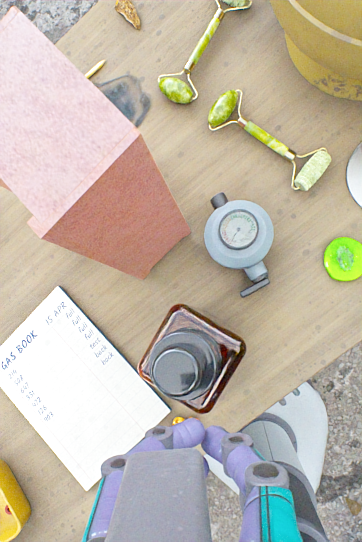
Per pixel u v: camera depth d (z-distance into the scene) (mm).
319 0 279
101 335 449
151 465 64
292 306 416
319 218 413
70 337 456
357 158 404
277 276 420
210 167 437
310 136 417
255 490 107
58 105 214
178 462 64
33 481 470
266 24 429
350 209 407
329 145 413
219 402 429
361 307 402
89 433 448
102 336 448
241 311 427
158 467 63
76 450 451
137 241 332
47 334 462
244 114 431
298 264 416
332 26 290
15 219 484
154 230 342
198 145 441
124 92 459
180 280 441
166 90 429
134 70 458
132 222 291
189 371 207
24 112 218
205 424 431
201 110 441
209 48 441
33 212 215
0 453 480
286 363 416
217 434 143
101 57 467
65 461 453
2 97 221
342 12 274
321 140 415
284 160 422
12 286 483
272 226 387
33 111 217
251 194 428
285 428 1065
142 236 332
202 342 233
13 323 481
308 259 414
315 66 393
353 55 305
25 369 466
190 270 439
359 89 391
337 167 411
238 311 427
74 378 454
